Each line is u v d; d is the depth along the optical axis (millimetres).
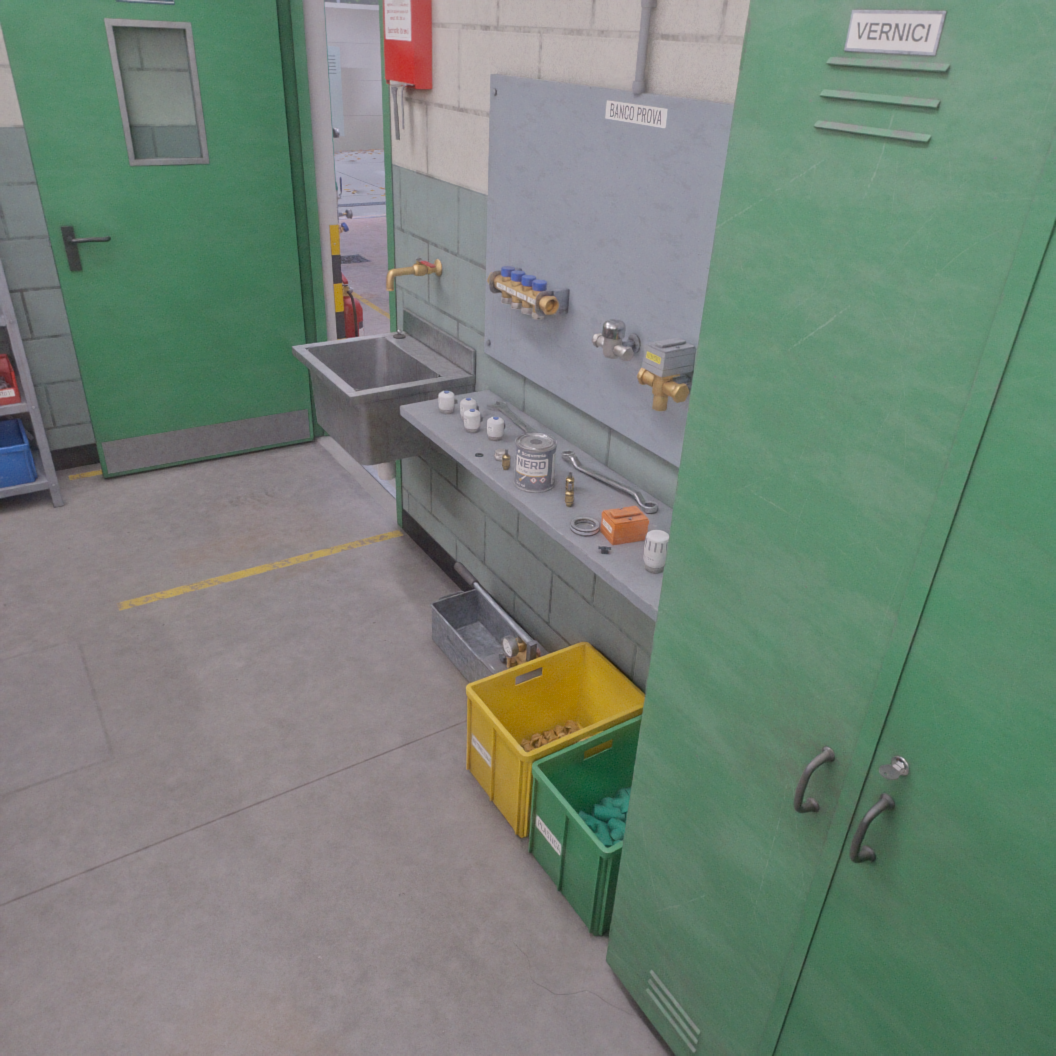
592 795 2216
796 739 1184
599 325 2062
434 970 1891
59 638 2828
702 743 1369
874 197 894
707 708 1337
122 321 3530
